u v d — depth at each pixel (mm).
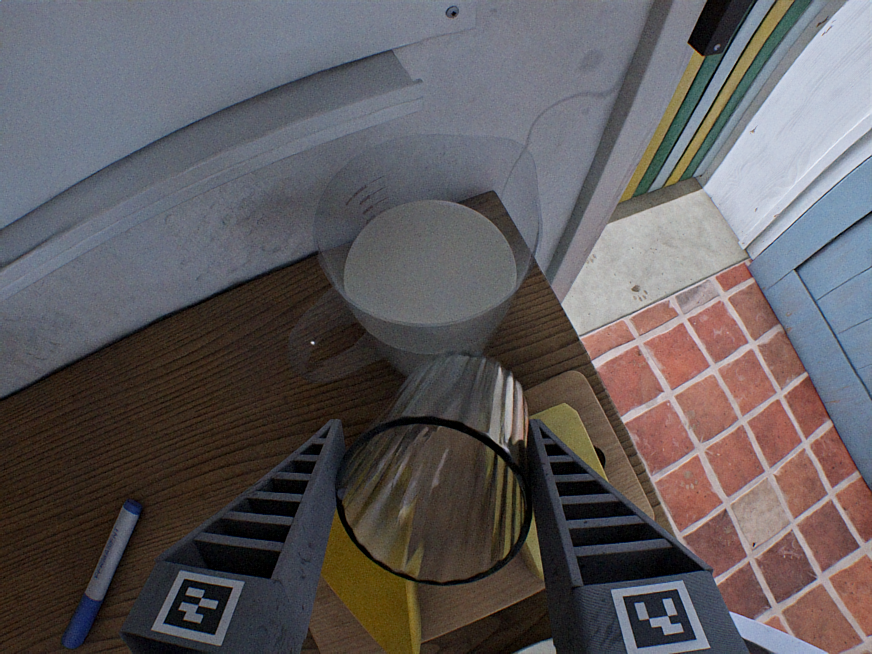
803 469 1084
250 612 89
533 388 329
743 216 1289
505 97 320
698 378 1201
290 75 219
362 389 350
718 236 1356
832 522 1025
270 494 127
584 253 654
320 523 133
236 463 334
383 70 227
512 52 280
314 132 212
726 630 76
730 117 1163
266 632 86
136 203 198
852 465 1075
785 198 1080
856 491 1048
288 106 221
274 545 108
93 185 212
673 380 1202
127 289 333
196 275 359
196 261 345
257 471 331
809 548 1007
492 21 250
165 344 370
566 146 408
